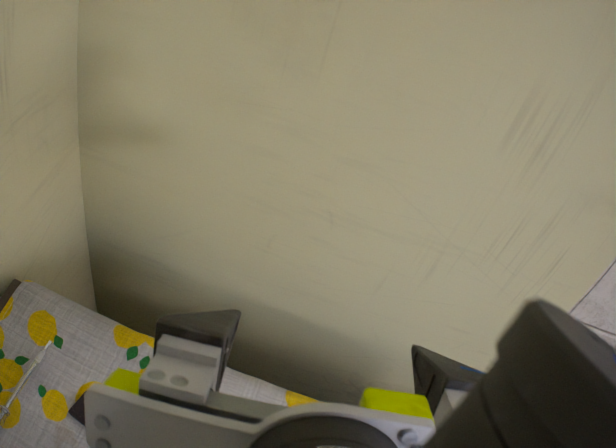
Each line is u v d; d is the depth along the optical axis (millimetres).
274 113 520
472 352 694
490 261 573
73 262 731
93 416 146
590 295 564
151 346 510
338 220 594
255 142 551
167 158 600
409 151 507
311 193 578
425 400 157
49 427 411
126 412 145
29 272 595
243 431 144
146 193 651
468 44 415
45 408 424
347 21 433
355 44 446
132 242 729
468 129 472
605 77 386
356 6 421
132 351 498
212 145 569
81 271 774
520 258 558
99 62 529
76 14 487
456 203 533
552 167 469
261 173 578
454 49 422
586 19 357
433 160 506
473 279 600
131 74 530
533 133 452
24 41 414
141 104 555
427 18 410
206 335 176
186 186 623
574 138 440
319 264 652
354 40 444
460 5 393
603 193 467
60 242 665
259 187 593
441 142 490
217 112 537
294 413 142
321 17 437
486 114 455
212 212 641
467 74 434
